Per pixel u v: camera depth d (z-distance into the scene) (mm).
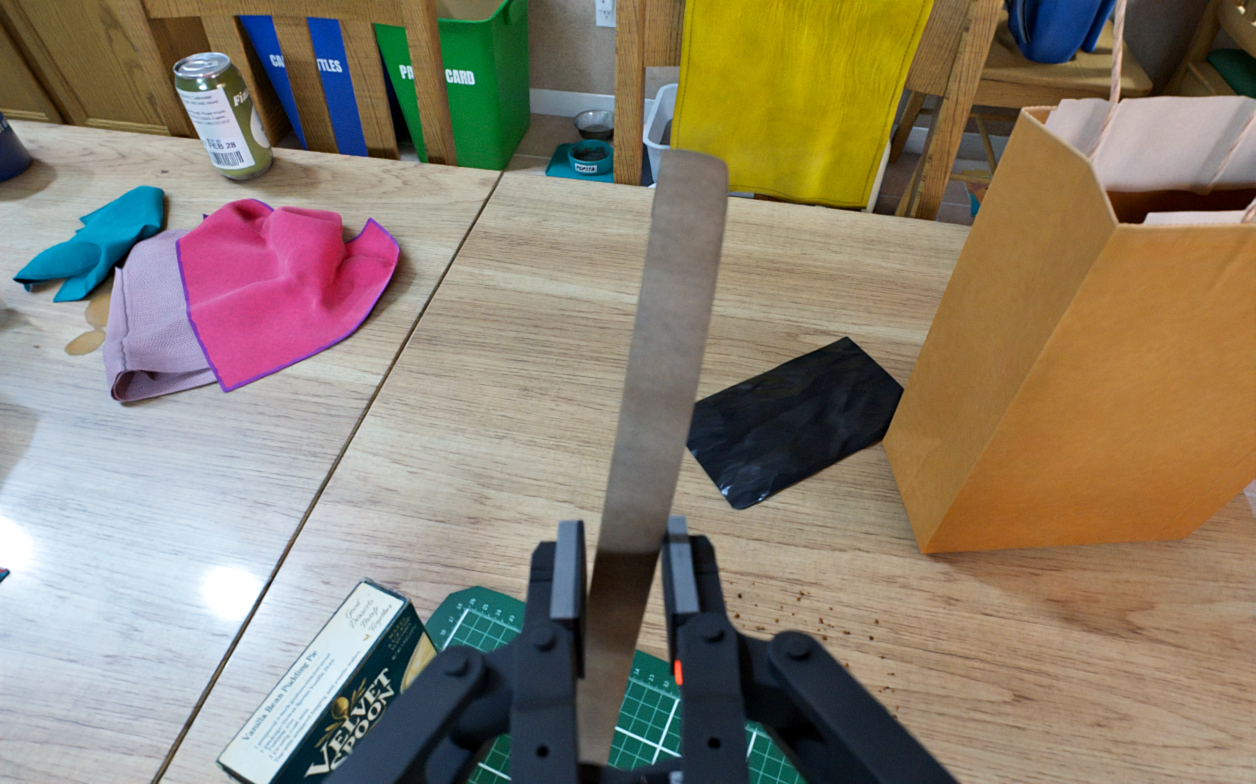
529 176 828
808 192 850
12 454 563
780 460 559
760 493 542
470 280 705
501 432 581
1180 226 301
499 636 467
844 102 766
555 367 629
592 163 2154
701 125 815
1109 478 447
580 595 172
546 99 2403
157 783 412
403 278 707
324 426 584
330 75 2037
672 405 174
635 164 844
